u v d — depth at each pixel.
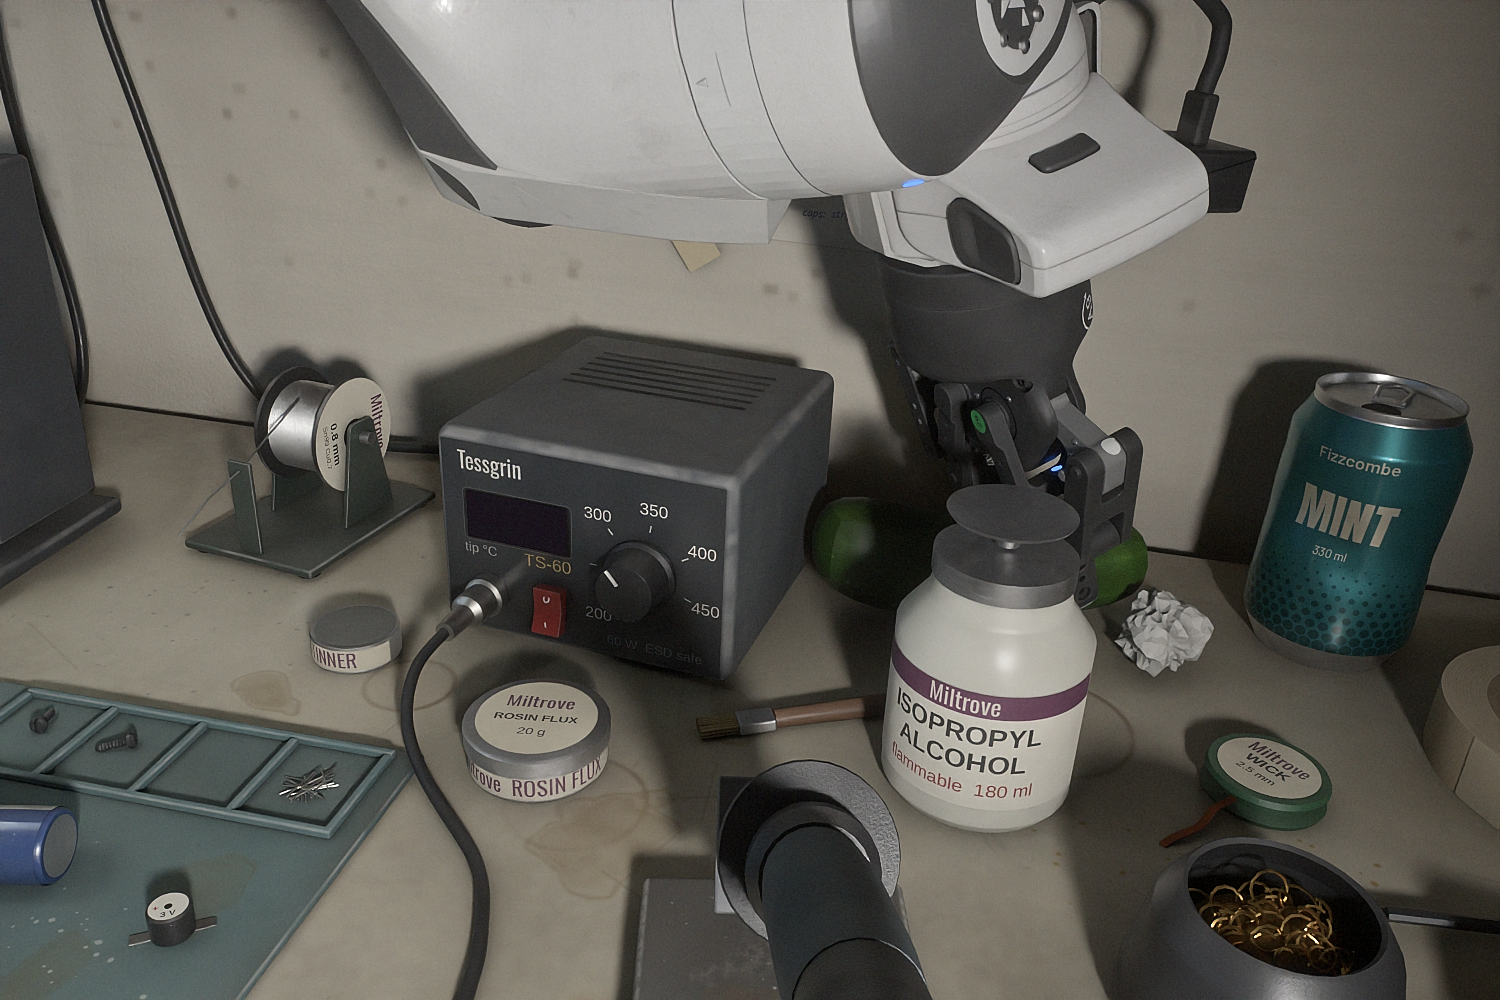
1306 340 0.564
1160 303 0.572
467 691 0.462
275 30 0.617
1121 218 0.350
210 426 0.686
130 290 0.700
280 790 0.400
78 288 0.708
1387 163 0.527
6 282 0.489
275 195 0.654
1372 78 0.515
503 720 0.415
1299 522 0.491
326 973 0.336
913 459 0.632
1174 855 0.396
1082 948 0.357
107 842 0.375
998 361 0.426
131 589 0.519
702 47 0.284
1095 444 0.426
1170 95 0.535
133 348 0.716
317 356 0.690
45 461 0.522
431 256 0.648
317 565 0.534
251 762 0.413
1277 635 0.506
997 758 0.385
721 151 0.303
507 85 0.313
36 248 0.503
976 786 0.390
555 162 0.327
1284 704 0.479
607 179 0.328
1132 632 0.490
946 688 0.381
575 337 0.648
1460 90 0.510
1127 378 0.590
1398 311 0.550
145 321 0.707
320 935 0.348
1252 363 0.573
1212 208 0.453
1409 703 0.484
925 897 0.373
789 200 0.355
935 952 0.353
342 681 0.464
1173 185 0.355
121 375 0.726
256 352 0.698
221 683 0.459
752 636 0.483
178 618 0.500
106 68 0.647
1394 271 0.543
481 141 0.330
